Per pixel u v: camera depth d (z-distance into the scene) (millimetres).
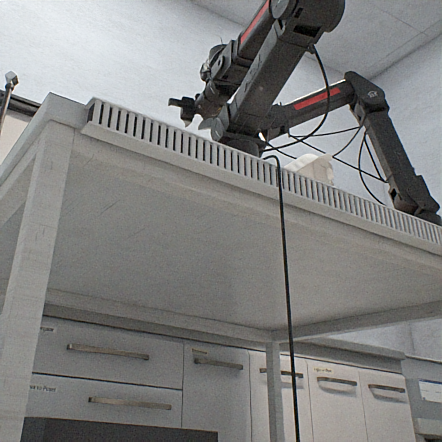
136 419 1618
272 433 1626
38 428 738
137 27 3244
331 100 1213
